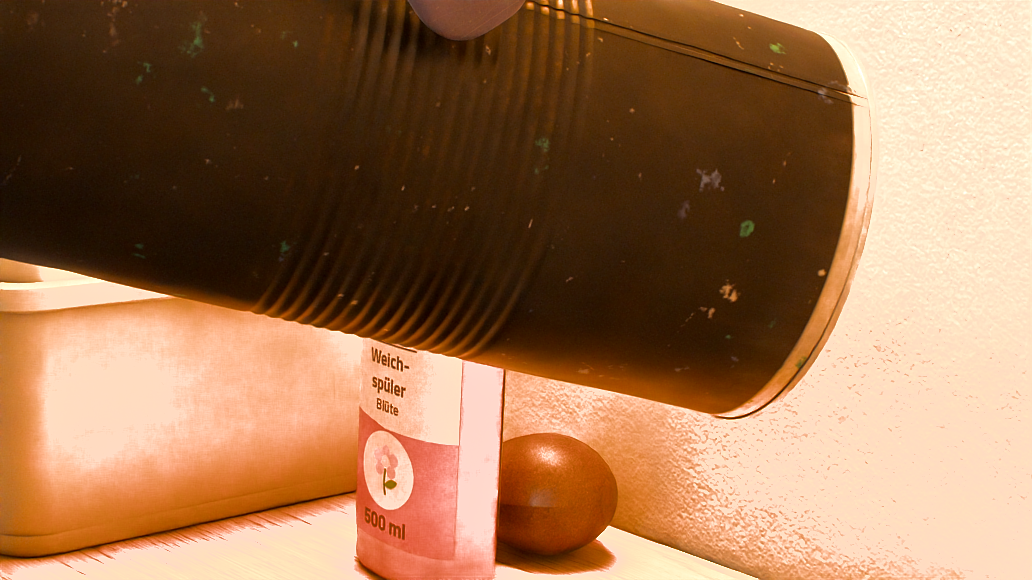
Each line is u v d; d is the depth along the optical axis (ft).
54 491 2.730
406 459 2.649
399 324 1.325
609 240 1.285
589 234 1.280
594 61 1.281
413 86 1.226
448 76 1.235
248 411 2.950
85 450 2.751
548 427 3.169
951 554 2.583
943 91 2.525
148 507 2.858
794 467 2.777
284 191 1.218
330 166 1.218
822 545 2.751
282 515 3.015
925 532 2.612
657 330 1.336
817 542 2.757
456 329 1.327
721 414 1.460
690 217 1.296
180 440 2.870
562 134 1.261
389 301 1.296
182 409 2.858
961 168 2.515
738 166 1.306
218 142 1.193
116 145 1.180
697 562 2.880
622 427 3.037
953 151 2.522
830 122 1.345
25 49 1.145
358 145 1.217
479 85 1.242
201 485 2.921
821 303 1.344
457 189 1.245
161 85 1.173
